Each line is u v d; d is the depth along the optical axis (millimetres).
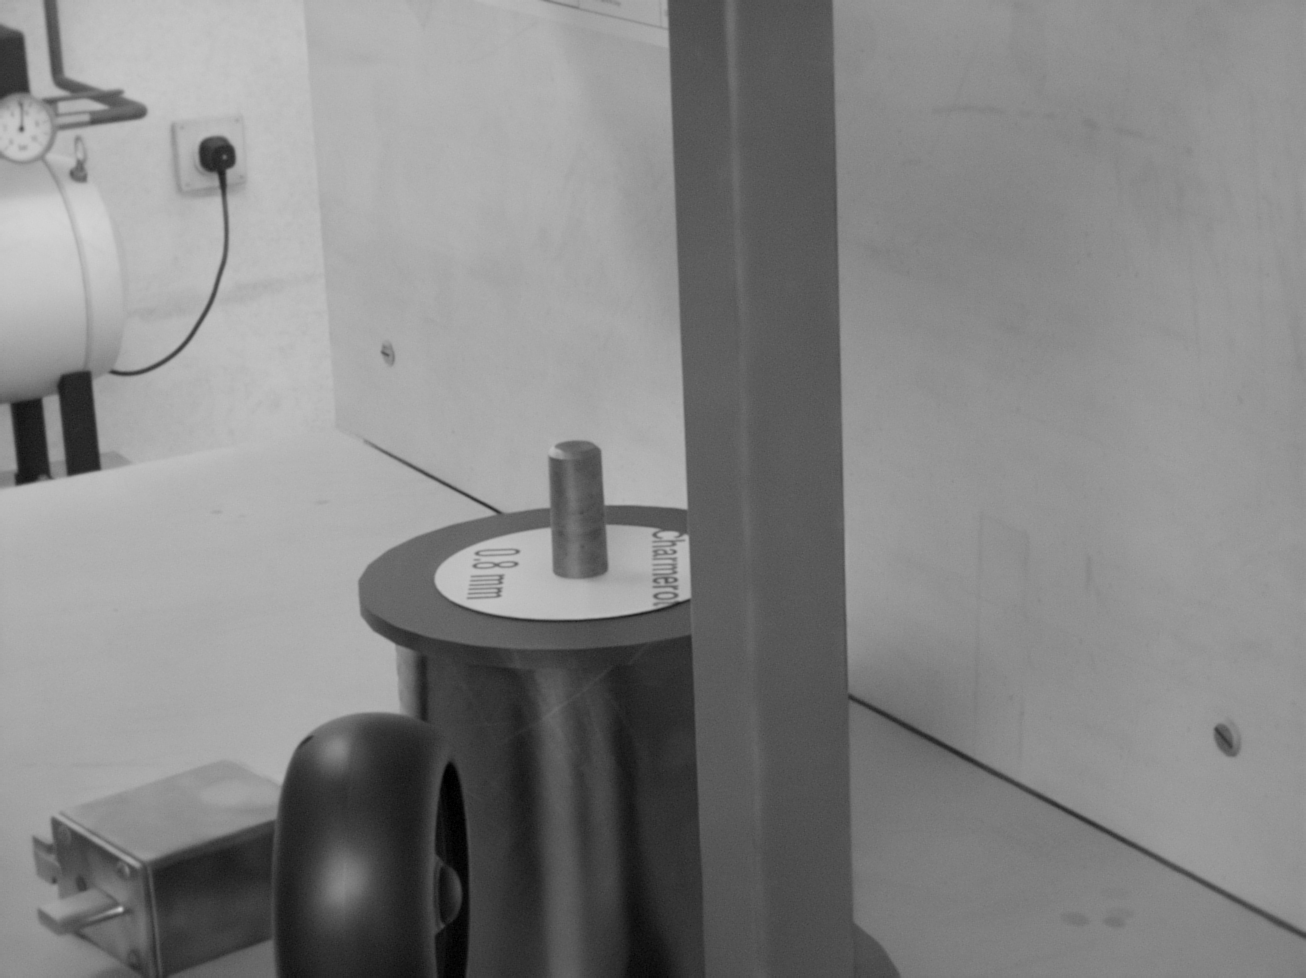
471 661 552
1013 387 717
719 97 449
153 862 652
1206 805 681
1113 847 708
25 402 3016
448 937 381
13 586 936
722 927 501
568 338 923
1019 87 692
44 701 834
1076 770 725
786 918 492
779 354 463
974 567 747
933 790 747
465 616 567
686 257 468
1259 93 619
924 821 728
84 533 988
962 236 724
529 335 947
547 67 901
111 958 671
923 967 651
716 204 456
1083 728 719
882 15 736
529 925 574
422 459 1041
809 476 472
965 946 660
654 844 569
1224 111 630
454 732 569
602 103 874
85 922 656
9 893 708
